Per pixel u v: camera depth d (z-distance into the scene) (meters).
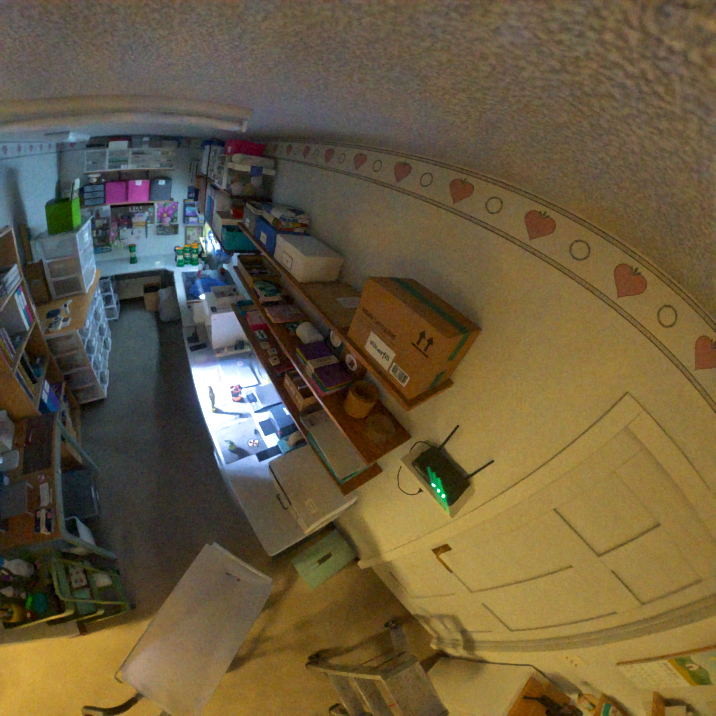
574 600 0.547
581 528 0.558
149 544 1.122
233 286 1.973
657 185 0.131
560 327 0.510
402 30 0.112
